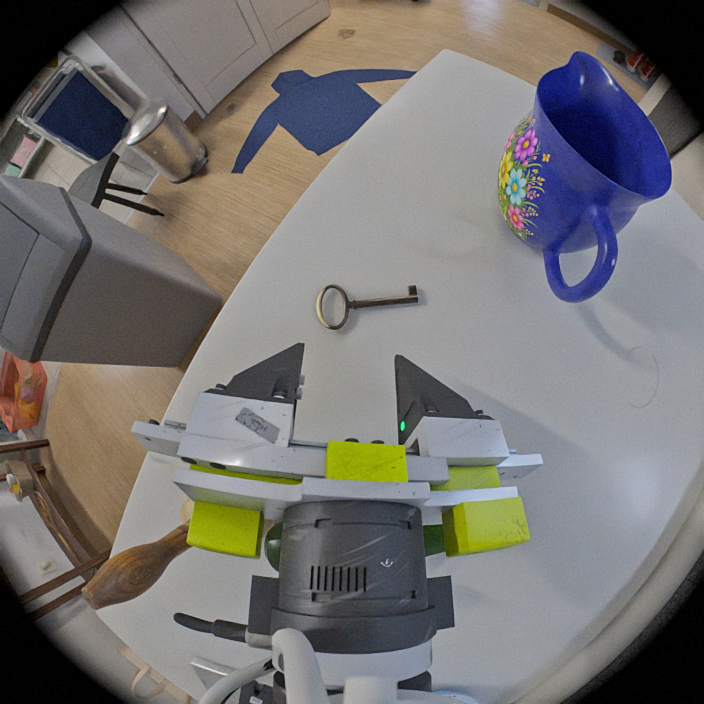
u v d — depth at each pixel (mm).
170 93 912
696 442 166
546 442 198
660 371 182
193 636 227
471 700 152
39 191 375
